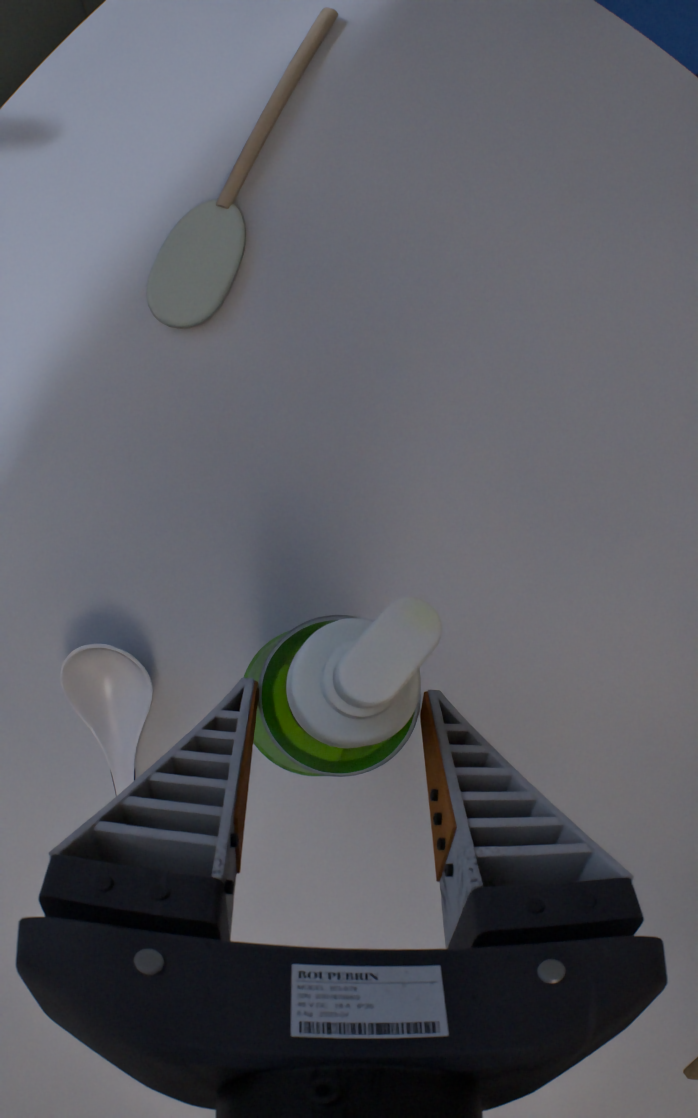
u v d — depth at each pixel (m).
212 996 0.106
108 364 0.386
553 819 0.164
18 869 0.412
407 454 0.412
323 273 0.395
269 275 0.392
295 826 0.430
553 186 0.404
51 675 0.402
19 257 0.371
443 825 0.172
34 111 0.358
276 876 0.432
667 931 0.479
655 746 0.454
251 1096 0.090
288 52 0.374
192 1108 0.452
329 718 0.175
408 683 0.180
